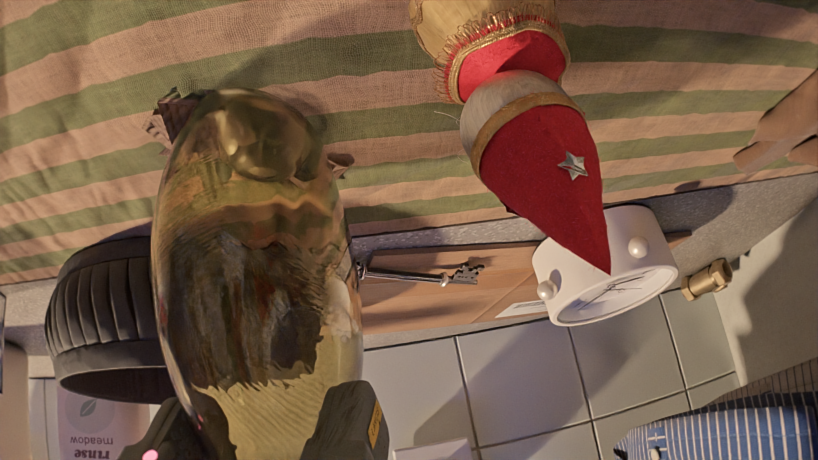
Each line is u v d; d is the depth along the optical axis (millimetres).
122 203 207
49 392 523
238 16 132
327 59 158
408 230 294
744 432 205
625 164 266
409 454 496
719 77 199
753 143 264
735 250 523
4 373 343
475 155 112
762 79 204
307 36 147
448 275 372
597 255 94
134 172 189
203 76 151
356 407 117
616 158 257
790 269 477
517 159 103
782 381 289
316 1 135
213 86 156
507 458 538
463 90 128
